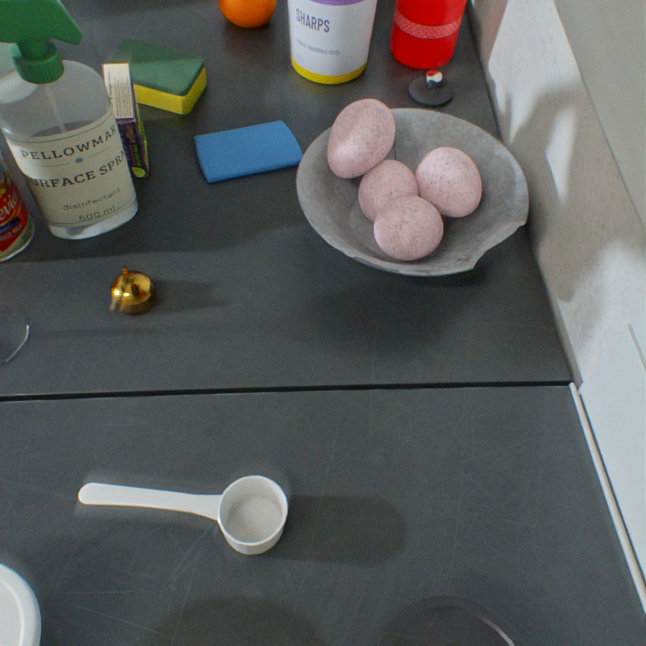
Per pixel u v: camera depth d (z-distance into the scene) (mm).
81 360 592
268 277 655
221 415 569
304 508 528
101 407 568
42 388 576
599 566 517
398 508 532
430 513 531
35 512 518
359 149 631
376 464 551
